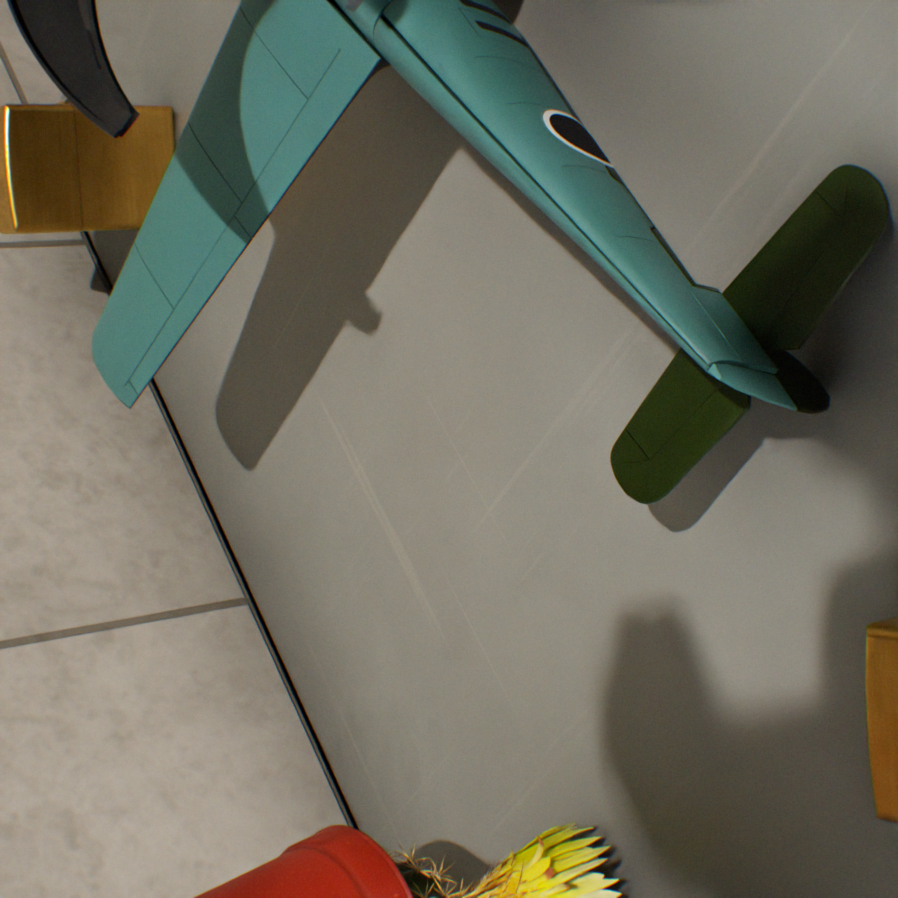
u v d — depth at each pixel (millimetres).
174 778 493
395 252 462
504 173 352
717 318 333
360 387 482
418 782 479
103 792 481
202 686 516
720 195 366
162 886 471
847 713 352
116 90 329
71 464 546
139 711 502
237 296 531
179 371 566
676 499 386
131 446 561
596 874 405
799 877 367
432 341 453
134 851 474
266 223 513
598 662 413
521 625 435
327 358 494
